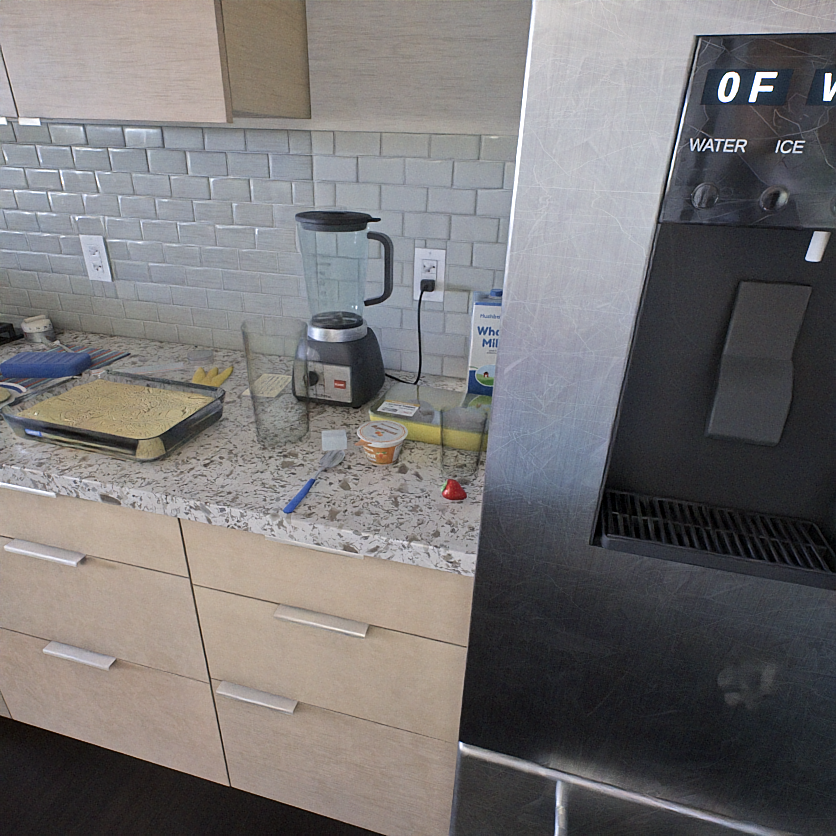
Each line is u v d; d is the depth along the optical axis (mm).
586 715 645
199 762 1237
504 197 1138
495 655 642
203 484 895
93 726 1290
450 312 1273
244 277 1368
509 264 452
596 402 482
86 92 940
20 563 1088
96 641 1137
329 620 919
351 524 811
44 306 1567
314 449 1007
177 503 864
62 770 1381
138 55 892
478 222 1172
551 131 405
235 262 1356
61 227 1442
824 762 585
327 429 1079
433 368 1341
